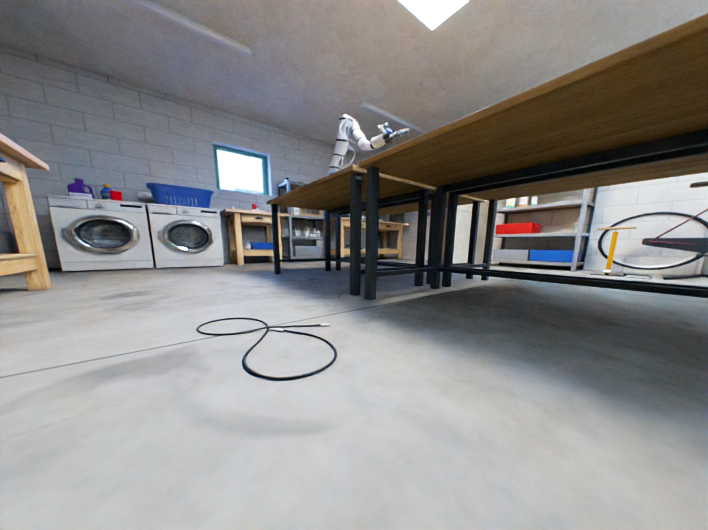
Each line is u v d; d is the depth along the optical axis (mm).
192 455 289
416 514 228
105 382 440
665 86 506
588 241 2718
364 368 498
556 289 1461
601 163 860
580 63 2237
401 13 1771
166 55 2184
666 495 247
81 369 485
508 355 564
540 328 754
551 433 328
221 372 478
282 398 398
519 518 225
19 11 1781
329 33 1943
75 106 2369
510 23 1843
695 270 2194
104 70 2380
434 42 2021
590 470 274
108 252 2226
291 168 3722
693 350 600
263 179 3631
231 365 506
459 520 223
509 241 3357
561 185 1317
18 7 1751
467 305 1042
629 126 673
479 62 2235
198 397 399
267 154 3522
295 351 575
